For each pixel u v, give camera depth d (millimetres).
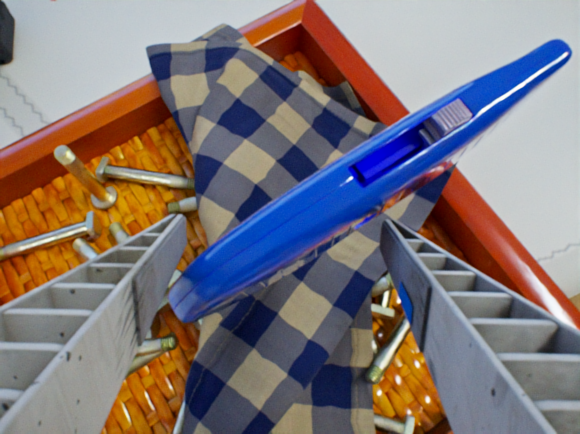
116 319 99
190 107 271
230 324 230
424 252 140
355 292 234
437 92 334
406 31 352
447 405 97
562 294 245
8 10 337
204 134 256
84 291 103
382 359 236
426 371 256
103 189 274
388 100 282
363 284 234
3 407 67
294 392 221
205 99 262
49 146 271
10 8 357
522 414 67
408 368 256
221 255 138
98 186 267
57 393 74
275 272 142
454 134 140
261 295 235
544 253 294
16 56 342
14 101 329
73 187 290
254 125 260
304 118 279
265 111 266
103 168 280
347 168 139
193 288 141
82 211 286
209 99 261
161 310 256
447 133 142
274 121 266
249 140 252
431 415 248
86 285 104
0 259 269
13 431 62
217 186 235
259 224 138
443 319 101
